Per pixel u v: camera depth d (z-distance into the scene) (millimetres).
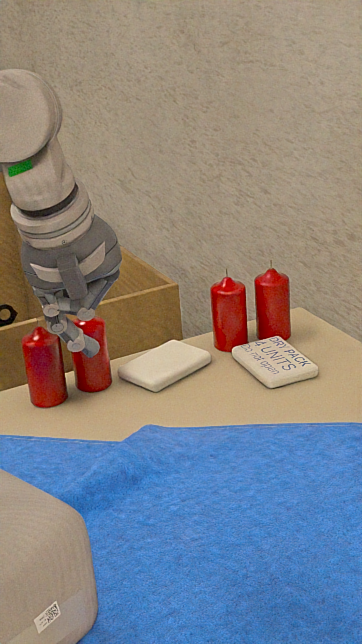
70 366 1500
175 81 1731
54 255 717
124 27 1876
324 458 1033
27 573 707
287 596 836
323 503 958
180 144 1778
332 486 984
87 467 1051
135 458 1017
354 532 911
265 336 1310
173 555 900
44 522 724
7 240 2348
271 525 931
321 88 1324
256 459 1041
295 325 1361
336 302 1426
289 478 1003
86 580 759
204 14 1572
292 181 1454
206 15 1567
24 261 739
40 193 681
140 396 1201
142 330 1538
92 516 963
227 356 1286
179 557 896
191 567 882
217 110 1614
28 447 1100
